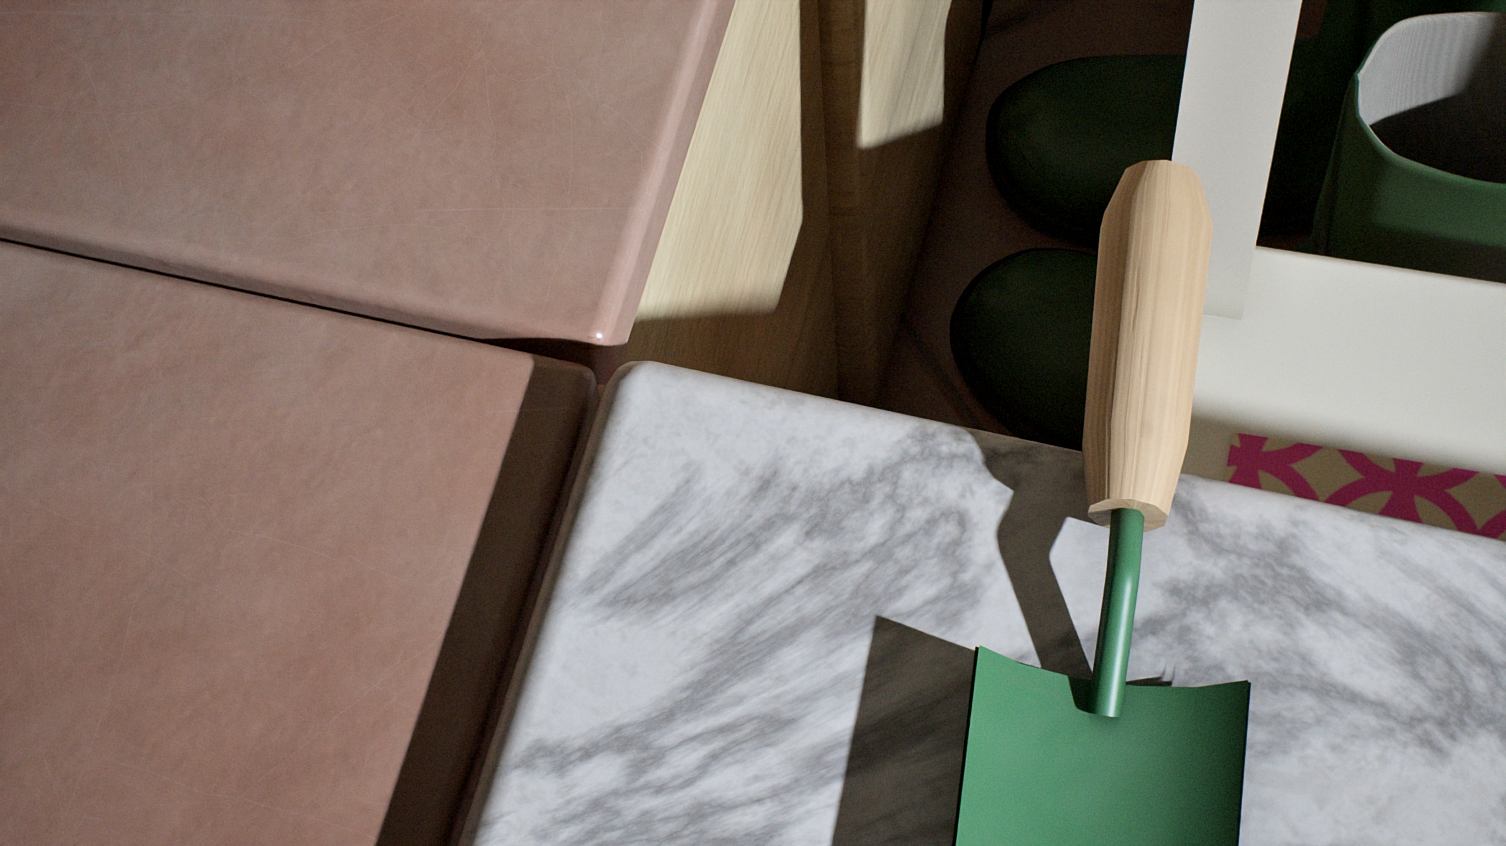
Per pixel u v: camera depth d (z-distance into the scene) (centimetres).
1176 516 98.8
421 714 99.3
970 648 97.4
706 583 98.5
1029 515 99.0
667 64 107.9
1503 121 158.6
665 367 101.7
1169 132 183.6
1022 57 192.8
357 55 108.4
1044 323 180.0
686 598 98.3
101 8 109.4
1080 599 97.9
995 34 193.4
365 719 99.3
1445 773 95.4
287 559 101.5
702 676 97.3
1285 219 185.3
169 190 106.7
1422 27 152.3
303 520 102.0
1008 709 95.3
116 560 101.7
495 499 102.0
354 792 98.4
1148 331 98.1
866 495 99.4
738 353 145.0
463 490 102.2
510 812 95.9
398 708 99.4
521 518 101.7
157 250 106.1
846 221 163.6
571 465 103.1
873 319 174.6
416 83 107.9
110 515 102.3
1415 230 153.3
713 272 134.6
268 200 106.4
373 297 105.2
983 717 94.6
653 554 98.9
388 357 104.0
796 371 162.7
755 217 141.4
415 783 98.5
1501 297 135.1
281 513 102.1
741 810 95.7
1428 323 134.8
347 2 109.2
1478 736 95.8
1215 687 95.6
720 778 96.1
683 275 128.5
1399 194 151.3
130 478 102.7
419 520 101.8
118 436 103.3
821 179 156.8
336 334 104.4
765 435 100.3
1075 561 98.4
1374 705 96.3
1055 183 184.8
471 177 106.5
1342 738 95.9
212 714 99.6
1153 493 96.5
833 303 169.8
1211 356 134.5
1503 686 96.4
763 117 137.9
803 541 98.9
